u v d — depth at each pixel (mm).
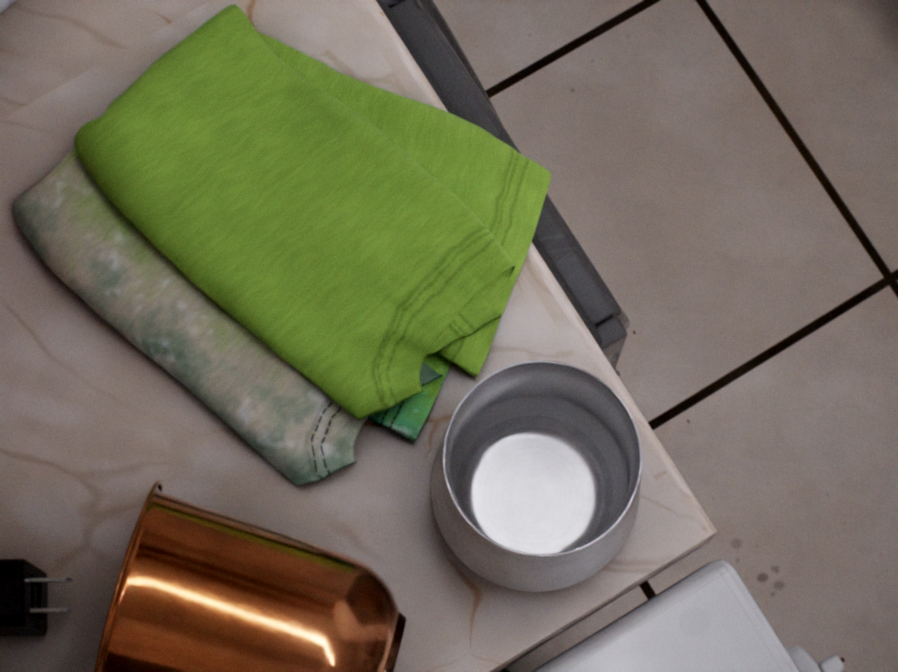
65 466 912
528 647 891
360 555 901
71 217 915
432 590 897
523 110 1919
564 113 1918
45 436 915
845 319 1869
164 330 906
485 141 937
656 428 1848
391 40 957
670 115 1916
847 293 1875
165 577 812
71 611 863
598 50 1932
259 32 955
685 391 1855
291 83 936
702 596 920
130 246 914
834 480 1835
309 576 826
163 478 910
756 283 1878
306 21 959
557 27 1938
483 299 916
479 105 1031
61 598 898
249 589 816
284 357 896
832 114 1915
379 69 953
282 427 900
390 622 834
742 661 913
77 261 912
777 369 1859
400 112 937
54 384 921
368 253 902
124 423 916
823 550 1821
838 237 1887
